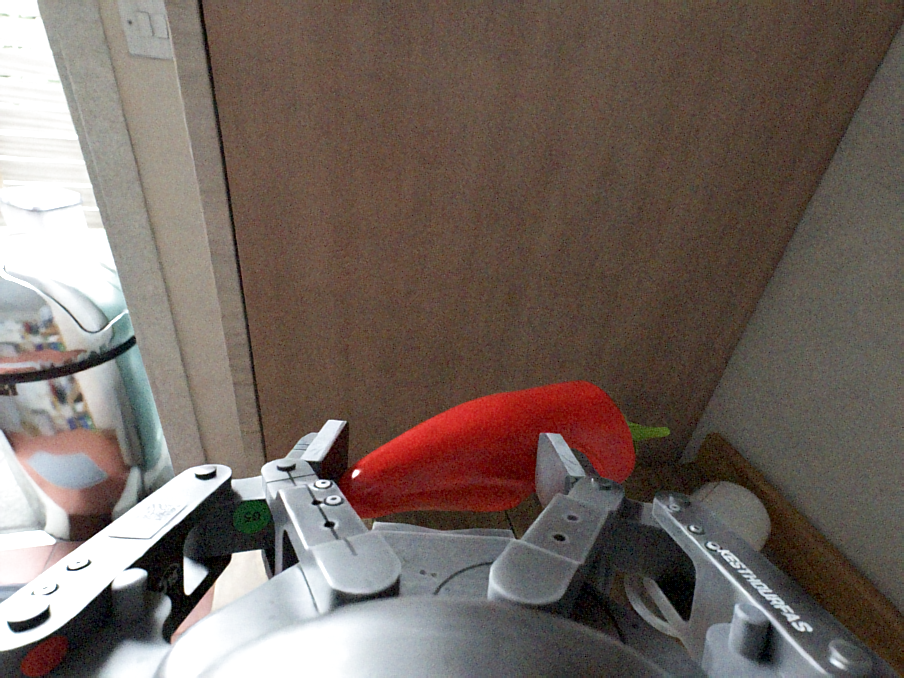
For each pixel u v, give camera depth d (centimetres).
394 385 43.0
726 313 47.5
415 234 35.8
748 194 40.6
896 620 36.1
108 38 71.9
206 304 97.0
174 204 85.8
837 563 39.8
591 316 43.9
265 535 12.1
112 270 112.3
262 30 27.3
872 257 38.0
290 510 9.6
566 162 35.5
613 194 37.8
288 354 38.9
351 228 34.5
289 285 35.7
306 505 9.8
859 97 38.1
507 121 33.0
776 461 46.7
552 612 7.2
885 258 37.1
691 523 11.1
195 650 6.9
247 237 33.2
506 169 34.7
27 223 228.4
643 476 52.0
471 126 32.6
